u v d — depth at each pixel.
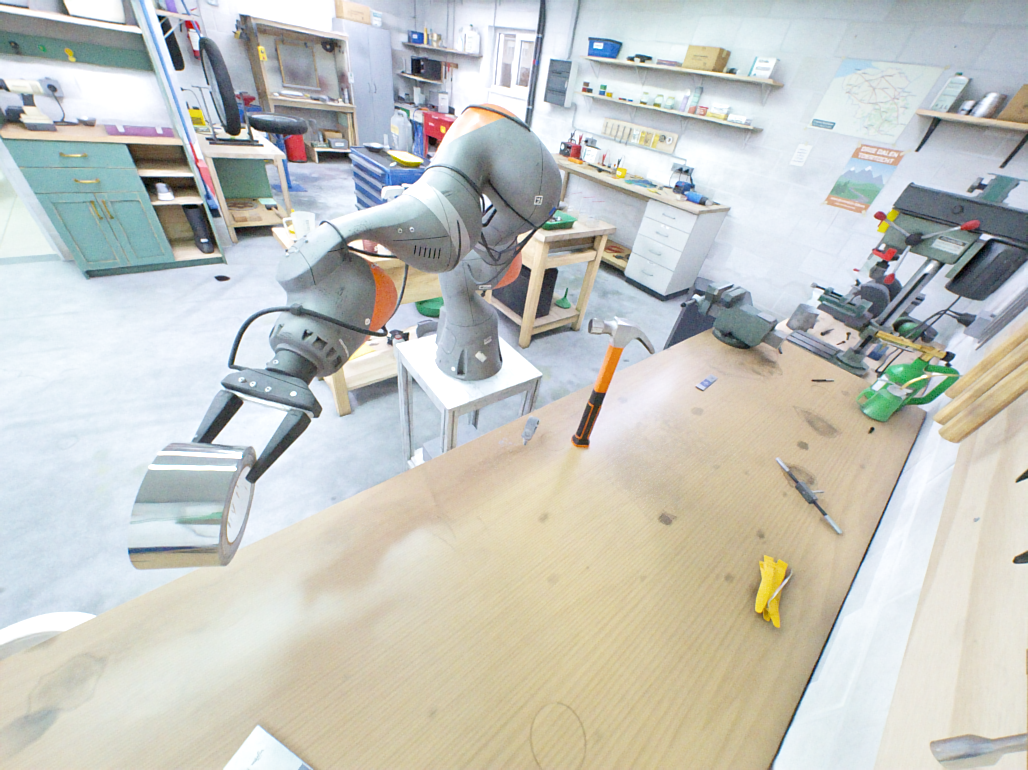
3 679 0.448
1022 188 2.340
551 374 2.610
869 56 2.644
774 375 1.273
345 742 0.451
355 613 0.555
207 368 2.153
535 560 0.658
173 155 2.812
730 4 3.128
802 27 2.852
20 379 1.895
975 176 2.460
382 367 2.117
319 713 0.467
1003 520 0.402
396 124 2.770
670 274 3.655
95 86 2.430
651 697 0.531
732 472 0.894
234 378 0.466
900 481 0.956
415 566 0.619
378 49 5.836
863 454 1.020
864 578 0.700
